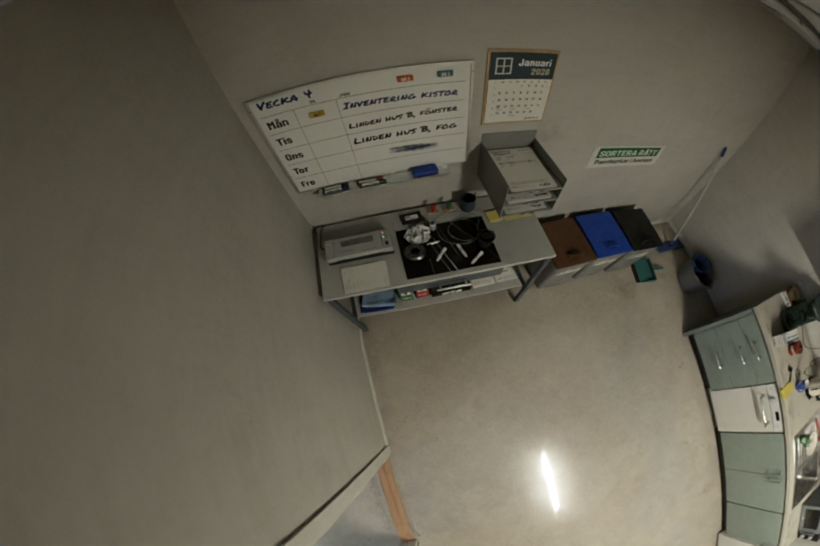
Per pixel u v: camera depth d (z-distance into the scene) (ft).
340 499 2.709
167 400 1.250
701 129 4.156
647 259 7.864
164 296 1.514
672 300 7.298
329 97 2.986
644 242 6.254
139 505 0.664
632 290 7.547
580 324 7.246
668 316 7.098
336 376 4.566
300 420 2.828
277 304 3.266
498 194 4.276
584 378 6.612
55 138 0.658
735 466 4.002
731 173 5.321
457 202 5.517
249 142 3.197
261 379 2.412
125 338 1.105
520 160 4.243
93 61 0.723
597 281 7.745
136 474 0.774
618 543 4.231
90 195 0.963
